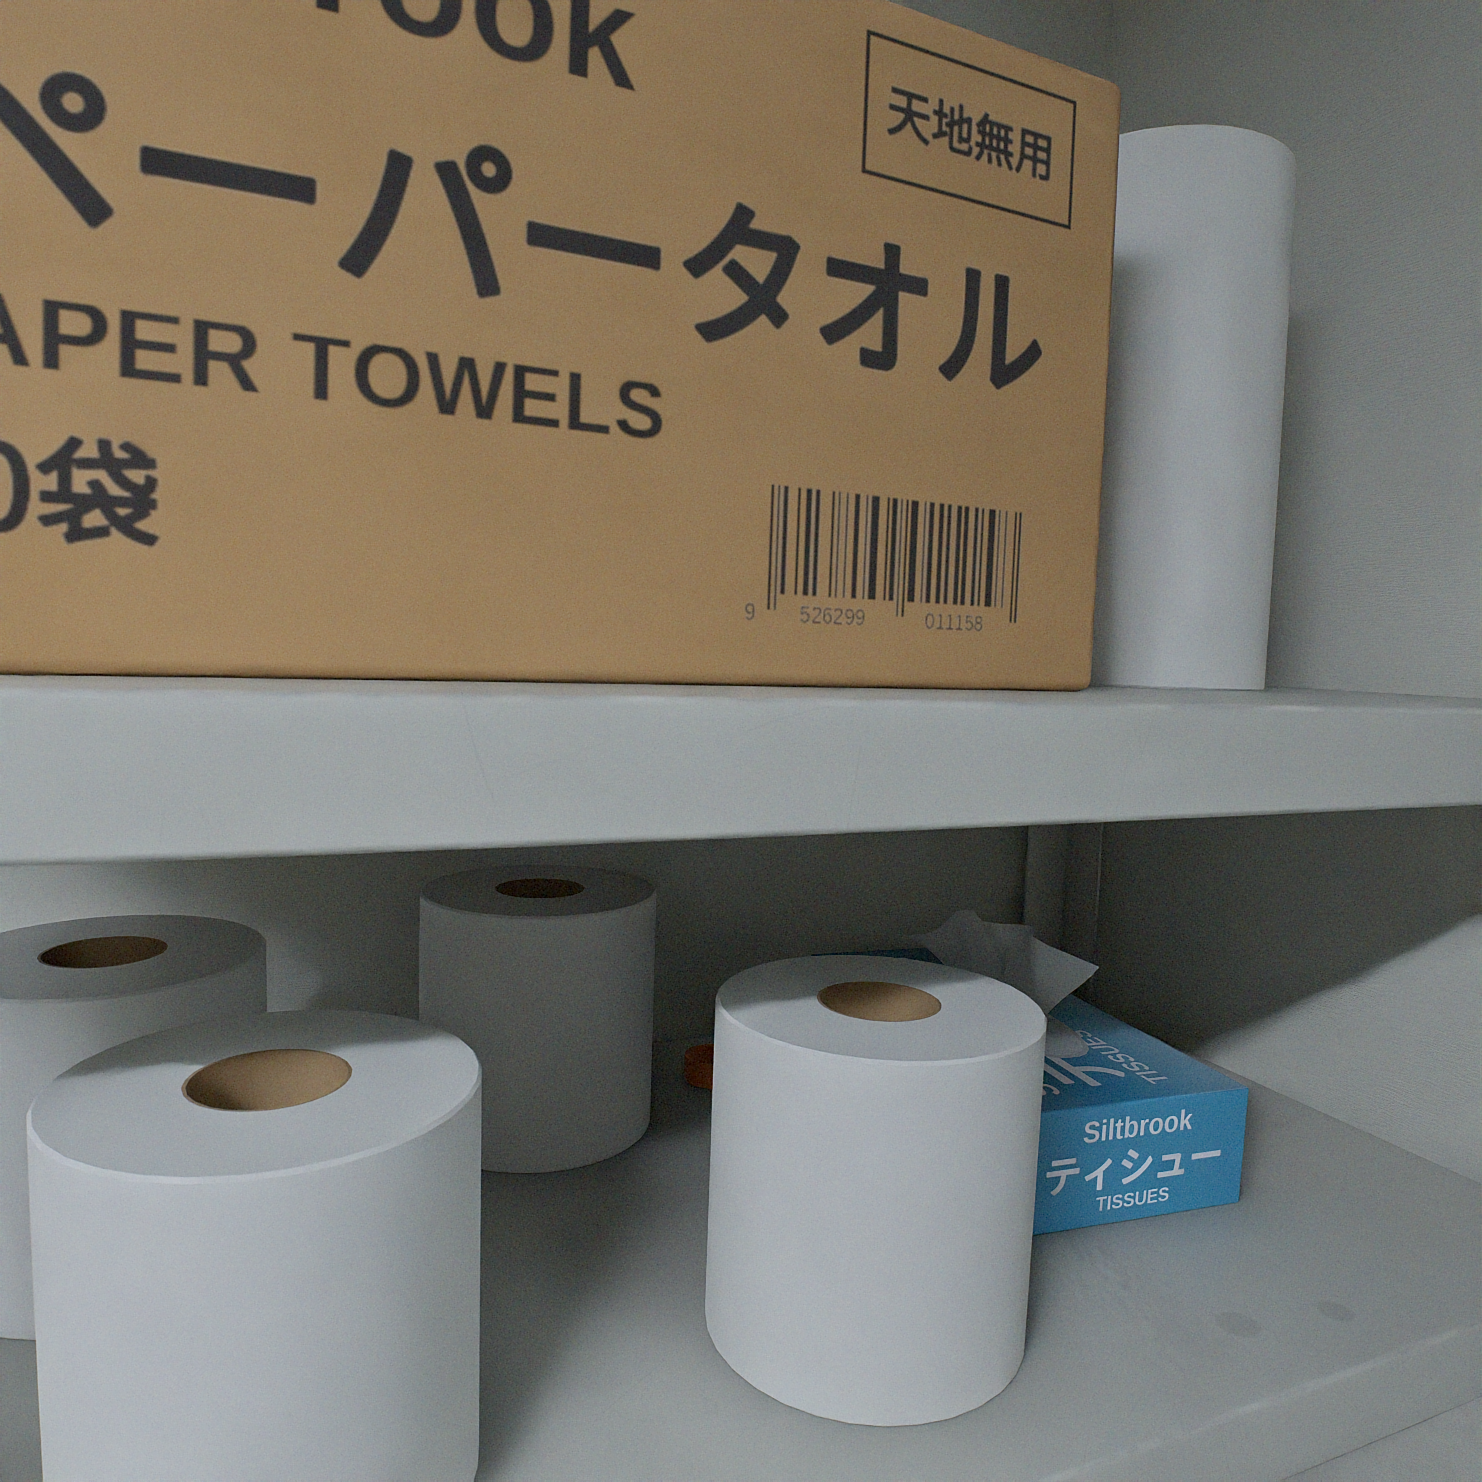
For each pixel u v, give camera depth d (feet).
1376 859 1.804
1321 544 1.900
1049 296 1.120
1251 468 1.462
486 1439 1.015
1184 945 2.189
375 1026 1.060
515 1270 1.297
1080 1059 1.589
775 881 2.213
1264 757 1.009
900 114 1.023
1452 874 1.685
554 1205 1.453
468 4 0.841
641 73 0.908
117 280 0.753
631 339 0.925
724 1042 1.140
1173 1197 1.476
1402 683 1.762
